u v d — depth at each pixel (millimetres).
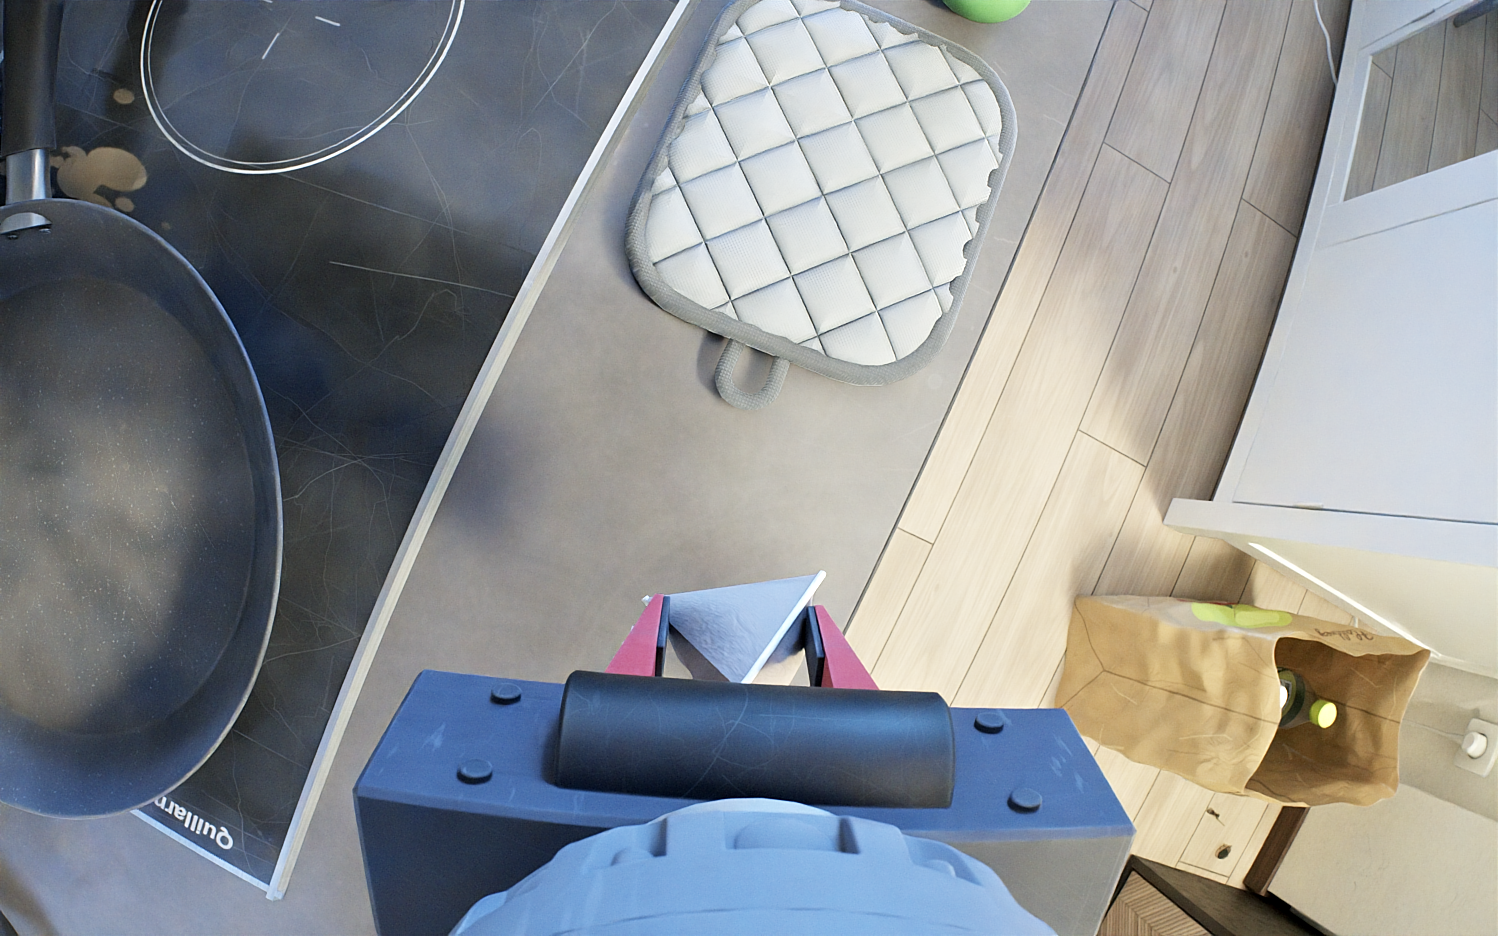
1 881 326
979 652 1289
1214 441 1317
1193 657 1051
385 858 153
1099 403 1300
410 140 336
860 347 346
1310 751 1131
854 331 345
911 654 1281
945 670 1285
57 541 320
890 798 159
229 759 333
